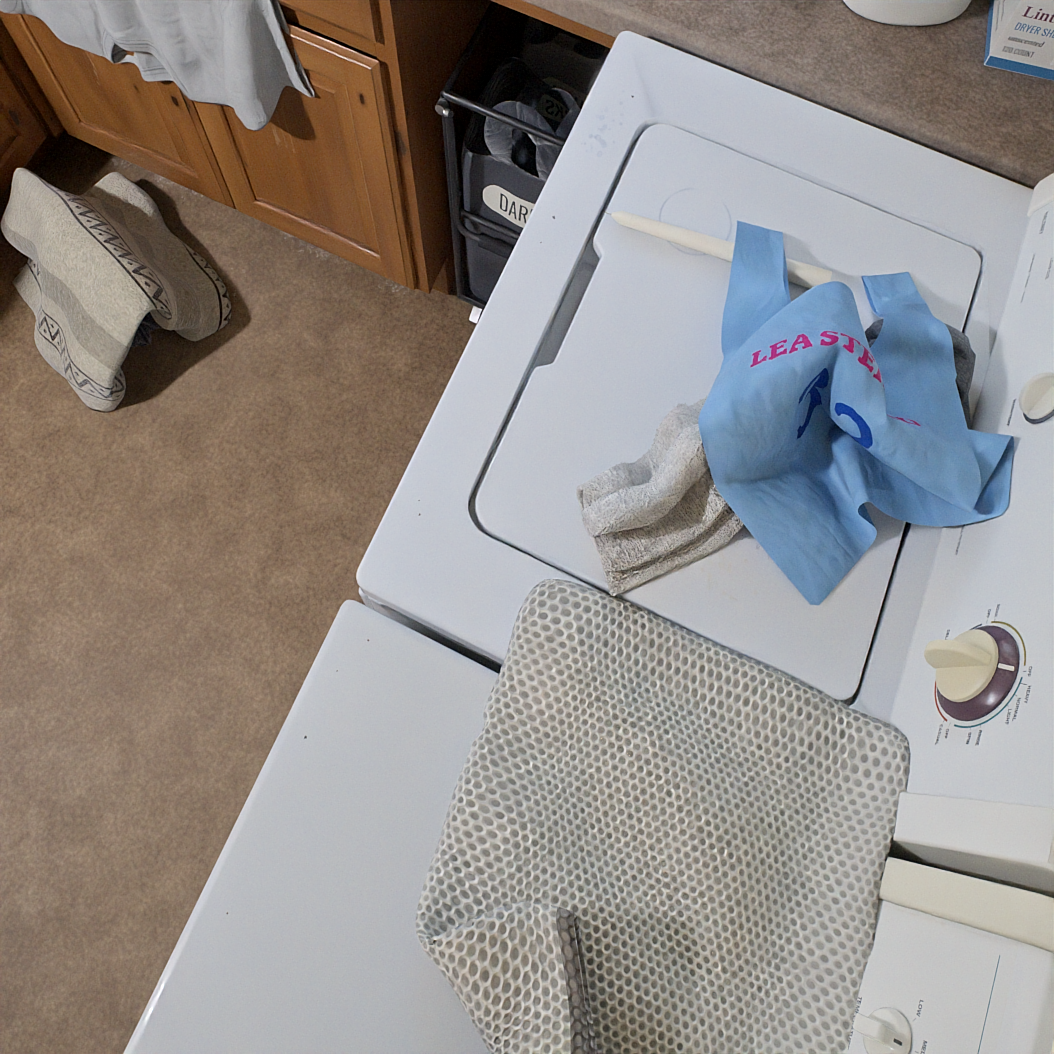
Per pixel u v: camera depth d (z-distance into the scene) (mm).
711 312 953
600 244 978
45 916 1619
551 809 780
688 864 762
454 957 700
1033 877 646
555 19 1187
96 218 1810
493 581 859
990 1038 606
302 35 1389
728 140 1023
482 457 899
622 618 837
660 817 774
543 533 875
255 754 1710
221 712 1734
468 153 1568
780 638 844
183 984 749
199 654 1768
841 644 843
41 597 1802
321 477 1886
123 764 1702
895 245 980
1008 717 698
